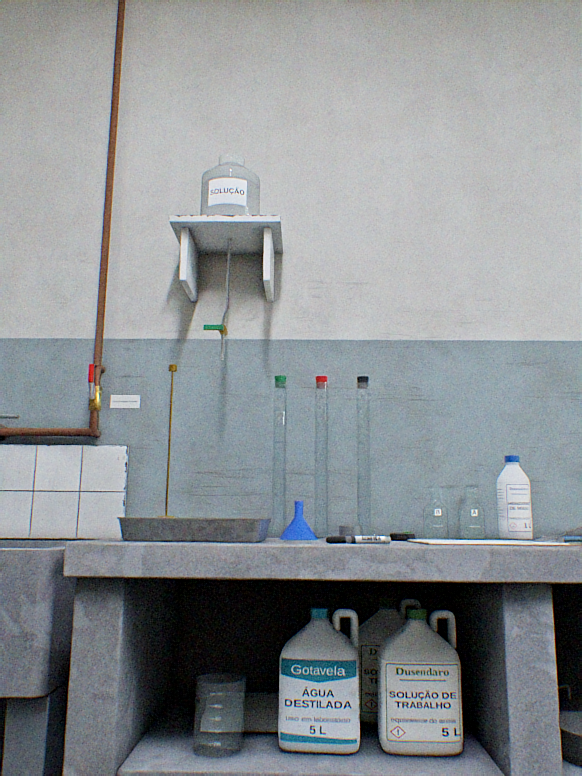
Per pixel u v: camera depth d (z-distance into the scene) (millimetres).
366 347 2088
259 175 2204
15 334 2120
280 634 1905
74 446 2043
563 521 1976
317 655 1466
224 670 1890
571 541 1777
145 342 2106
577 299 2102
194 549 1348
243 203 1975
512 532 1837
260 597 1925
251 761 1385
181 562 1344
